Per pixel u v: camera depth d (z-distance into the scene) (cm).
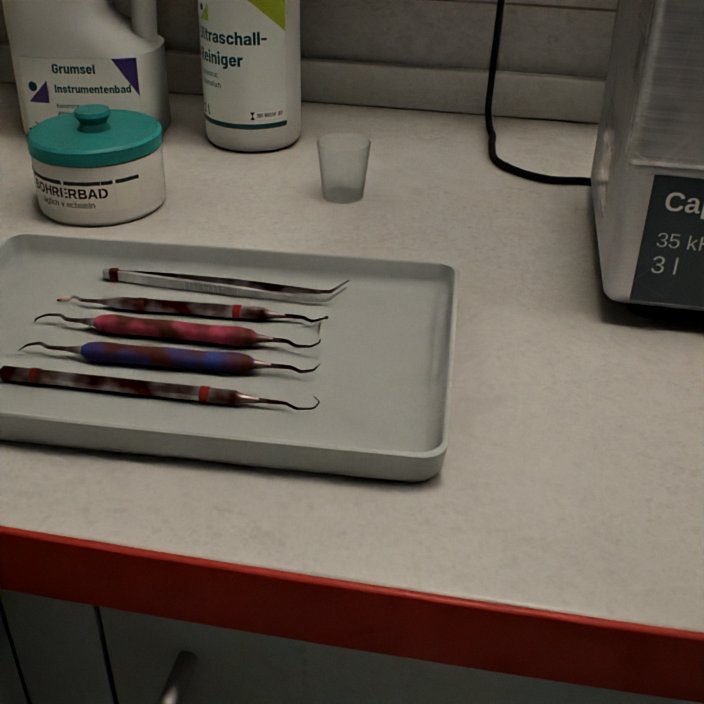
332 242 60.9
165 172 71.4
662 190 47.3
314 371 46.9
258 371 46.8
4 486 39.5
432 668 39.9
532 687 39.4
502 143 78.3
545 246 60.9
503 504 39.0
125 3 87.2
